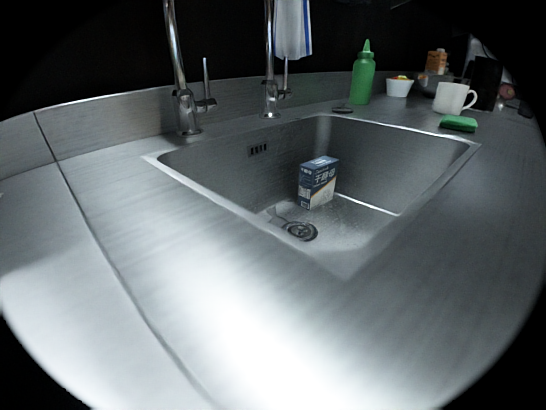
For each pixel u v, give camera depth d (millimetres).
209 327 135
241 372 113
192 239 201
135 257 184
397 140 514
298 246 192
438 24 1123
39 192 285
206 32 454
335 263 176
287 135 562
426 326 129
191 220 225
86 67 356
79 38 322
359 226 571
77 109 362
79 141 388
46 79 324
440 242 189
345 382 107
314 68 701
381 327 131
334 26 665
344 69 792
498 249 178
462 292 147
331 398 101
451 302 141
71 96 364
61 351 117
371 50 840
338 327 133
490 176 293
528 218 212
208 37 463
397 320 134
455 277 158
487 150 380
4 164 322
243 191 554
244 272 170
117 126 419
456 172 306
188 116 434
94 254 187
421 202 243
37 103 334
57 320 134
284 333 131
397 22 862
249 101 582
